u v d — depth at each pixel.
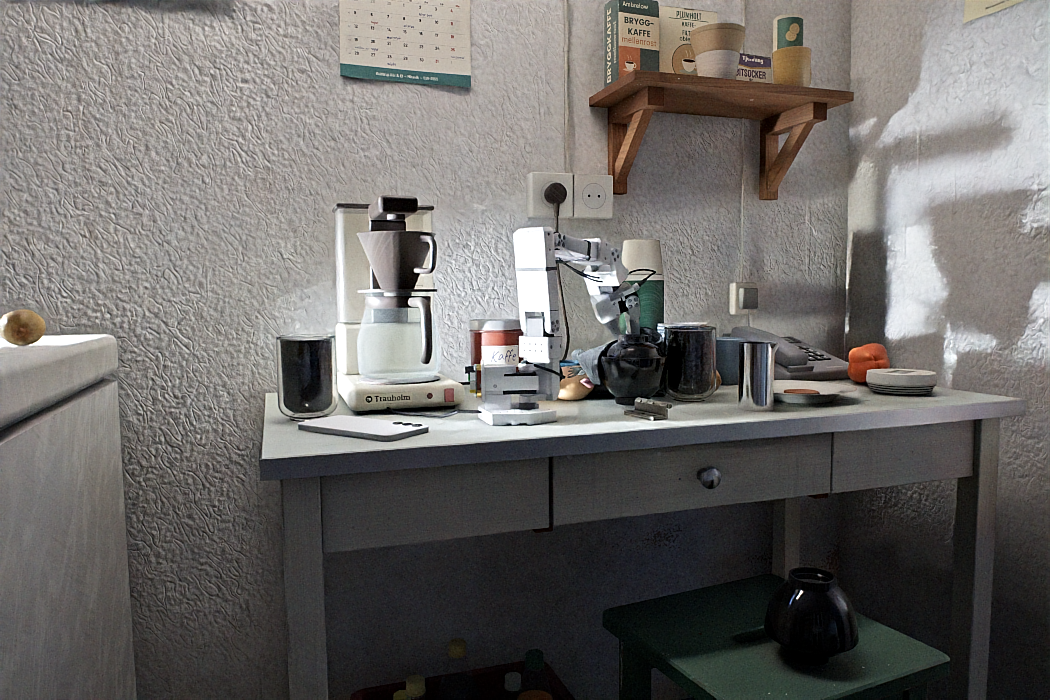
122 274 1.244
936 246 1.488
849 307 1.722
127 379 1.258
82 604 0.890
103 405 1.045
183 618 1.315
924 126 1.503
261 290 1.317
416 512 0.888
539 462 0.934
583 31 1.476
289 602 0.837
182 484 1.298
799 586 0.891
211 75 1.265
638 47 1.418
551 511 0.949
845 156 1.702
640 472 0.979
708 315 1.615
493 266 1.452
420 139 1.388
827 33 1.662
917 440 1.133
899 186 1.570
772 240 1.654
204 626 1.327
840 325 1.732
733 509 1.673
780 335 1.680
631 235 1.542
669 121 1.551
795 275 1.681
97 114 1.214
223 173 1.283
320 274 1.348
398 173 1.380
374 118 1.358
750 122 1.614
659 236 1.563
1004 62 1.331
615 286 1.146
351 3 1.328
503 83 1.431
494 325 1.281
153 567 1.293
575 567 1.557
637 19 1.414
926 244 1.511
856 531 1.725
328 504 0.854
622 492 0.973
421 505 0.889
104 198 1.227
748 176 1.622
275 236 1.318
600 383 1.132
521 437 0.891
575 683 1.577
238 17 1.272
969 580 1.188
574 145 1.487
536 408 1.009
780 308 1.674
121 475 1.146
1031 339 1.305
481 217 1.437
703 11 1.484
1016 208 1.322
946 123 1.454
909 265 1.554
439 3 1.379
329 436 0.909
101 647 0.972
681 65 1.478
